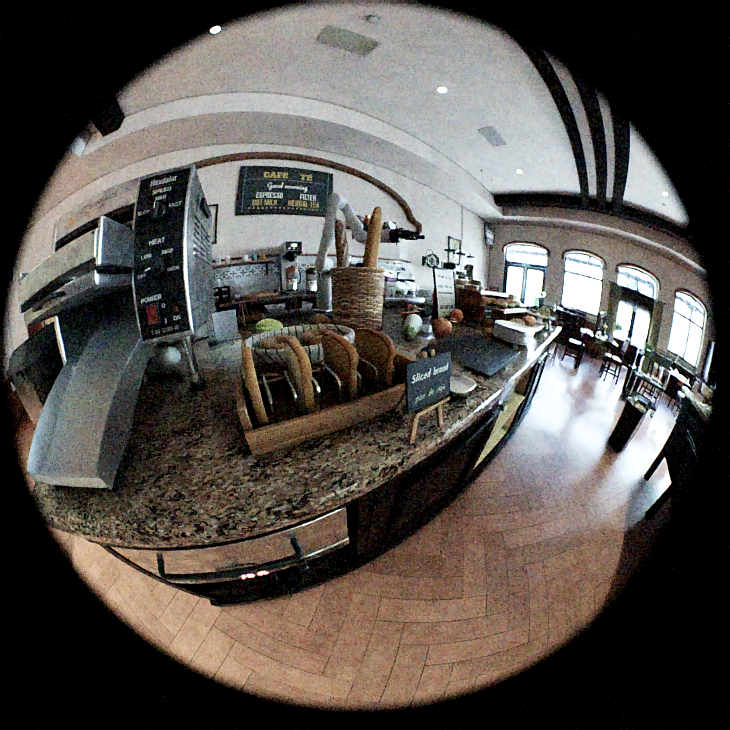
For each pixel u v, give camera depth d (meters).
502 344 0.739
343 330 0.589
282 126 1.564
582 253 3.126
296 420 0.262
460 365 0.435
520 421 1.421
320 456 0.254
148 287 0.248
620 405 1.288
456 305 1.237
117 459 0.120
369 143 2.215
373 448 0.271
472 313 1.123
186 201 0.232
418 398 0.263
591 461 0.826
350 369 0.306
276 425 0.249
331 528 0.347
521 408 1.250
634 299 1.845
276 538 0.270
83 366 0.177
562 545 0.396
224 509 0.155
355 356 0.299
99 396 0.169
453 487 0.815
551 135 0.840
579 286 3.543
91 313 0.231
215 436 0.262
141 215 0.182
